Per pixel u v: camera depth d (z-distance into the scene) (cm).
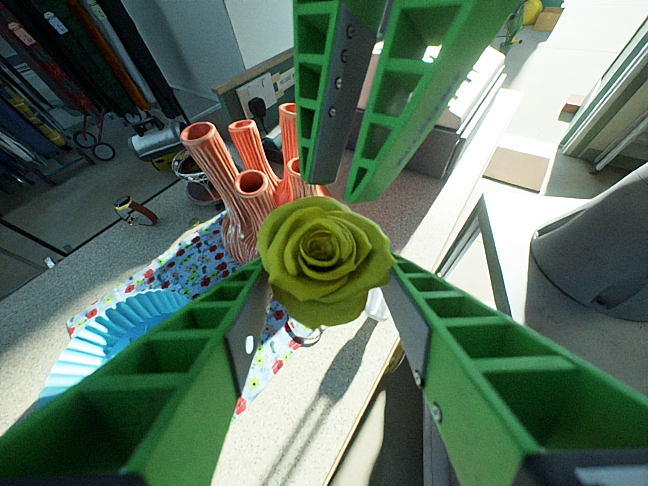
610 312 41.2
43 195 216.5
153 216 47.1
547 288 45.6
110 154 240.5
